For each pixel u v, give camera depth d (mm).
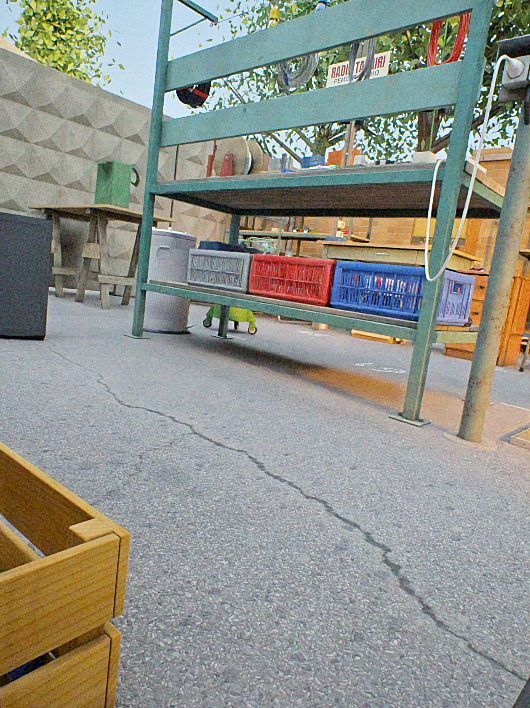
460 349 3499
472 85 1357
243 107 2006
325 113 1735
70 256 4878
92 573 349
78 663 355
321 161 5186
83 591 346
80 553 338
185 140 2261
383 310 1632
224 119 2083
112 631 382
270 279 1976
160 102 2347
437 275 1321
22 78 4256
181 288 2314
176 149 5520
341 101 1690
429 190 1725
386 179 1541
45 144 4500
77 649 360
